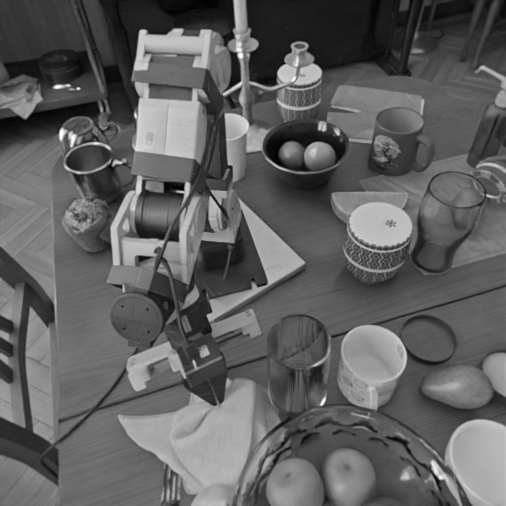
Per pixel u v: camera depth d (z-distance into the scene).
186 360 0.496
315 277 0.794
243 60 0.915
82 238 0.809
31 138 2.362
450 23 2.982
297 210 0.900
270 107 1.130
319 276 0.795
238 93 2.567
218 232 0.745
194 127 0.502
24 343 0.940
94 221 0.800
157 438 0.622
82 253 0.849
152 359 0.563
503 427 0.561
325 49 2.526
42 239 1.911
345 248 0.753
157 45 0.507
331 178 0.956
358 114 1.089
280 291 0.778
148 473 0.602
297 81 0.997
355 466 0.529
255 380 0.678
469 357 0.690
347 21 2.451
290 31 2.395
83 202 0.804
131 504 0.580
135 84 0.511
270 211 0.901
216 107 0.540
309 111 1.041
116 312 0.473
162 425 0.637
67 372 0.698
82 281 0.807
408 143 0.892
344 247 0.757
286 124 0.956
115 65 2.627
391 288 0.774
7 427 0.752
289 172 0.860
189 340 0.534
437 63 2.682
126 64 2.045
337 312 0.747
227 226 0.753
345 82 2.596
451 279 0.781
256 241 0.831
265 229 0.849
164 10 2.146
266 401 0.646
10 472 1.336
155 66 0.502
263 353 0.705
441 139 1.024
